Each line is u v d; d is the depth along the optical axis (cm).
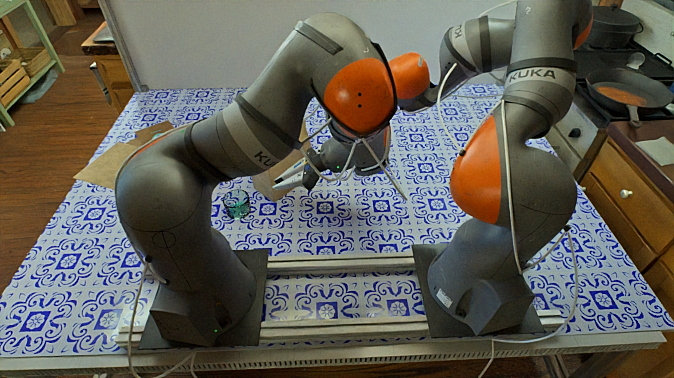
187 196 67.7
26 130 292.2
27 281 107.0
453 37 93.1
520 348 94.9
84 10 468.6
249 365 94.1
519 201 69.6
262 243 117.6
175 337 88.7
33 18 323.5
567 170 71.3
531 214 70.2
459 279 90.8
